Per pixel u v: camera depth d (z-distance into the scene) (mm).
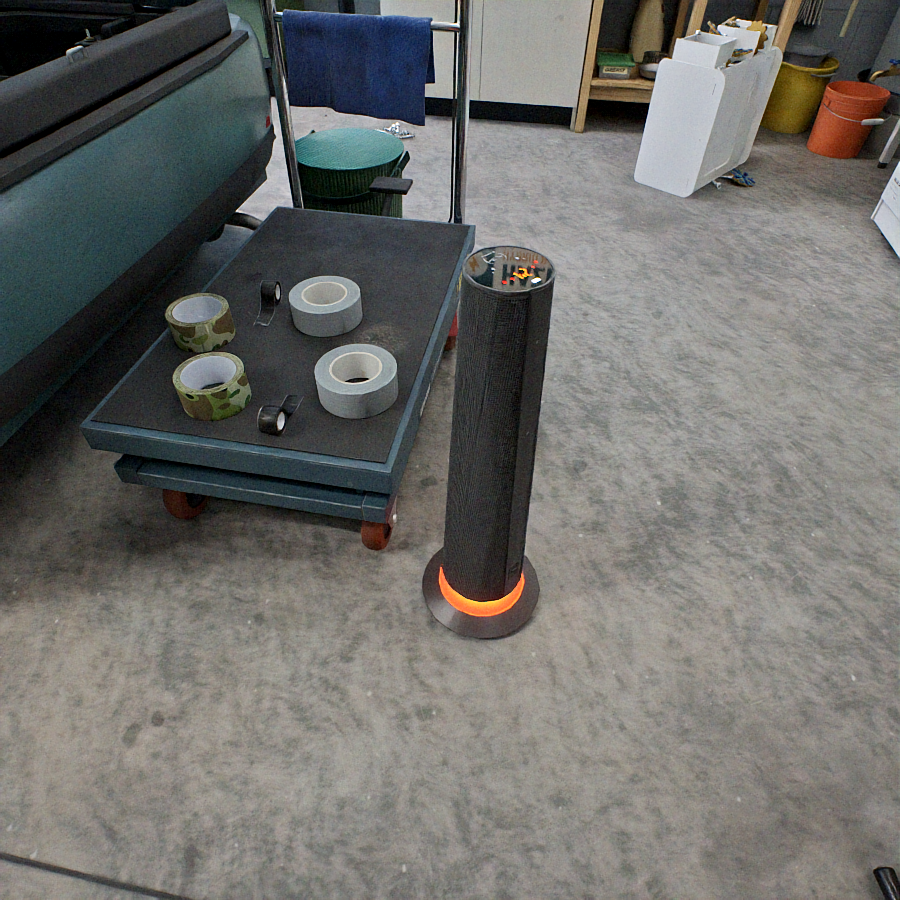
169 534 1159
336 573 1103
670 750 897
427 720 922
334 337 1102
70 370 1114
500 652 1000
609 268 1893
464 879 783
